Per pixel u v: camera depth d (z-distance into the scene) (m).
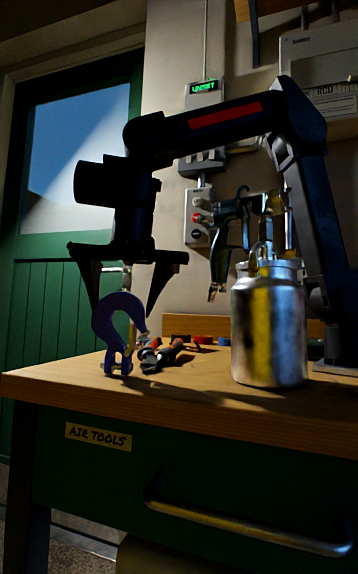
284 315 0.342
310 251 0.461
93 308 0.396
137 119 0.419
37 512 0.371
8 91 1.456
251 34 0.915
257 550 0.271
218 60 0.943
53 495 0.347
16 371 0.382
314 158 0.456
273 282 0.352
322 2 0.853
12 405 1.288
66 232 1.278
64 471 0.346
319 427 0.251
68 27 1.228
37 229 3.017
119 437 0.328
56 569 0.958
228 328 0.807
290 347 0.339
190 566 0.372
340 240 0.448
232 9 0.946
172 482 0.303
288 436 0.258
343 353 0.435
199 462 0.297
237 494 0.282
